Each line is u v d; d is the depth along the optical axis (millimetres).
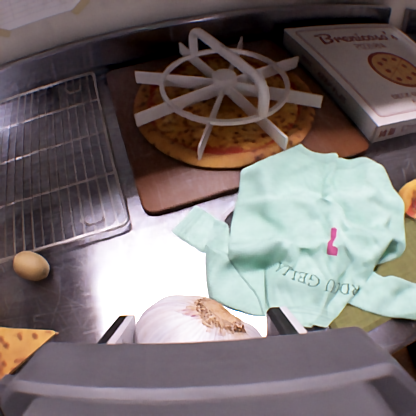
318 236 456
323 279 423
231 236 483
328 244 436
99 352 87
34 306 446
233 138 587
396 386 67
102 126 650
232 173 551
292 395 67
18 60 669
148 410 66
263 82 512
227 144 578
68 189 535
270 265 461
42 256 492
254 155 546
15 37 646
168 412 65
